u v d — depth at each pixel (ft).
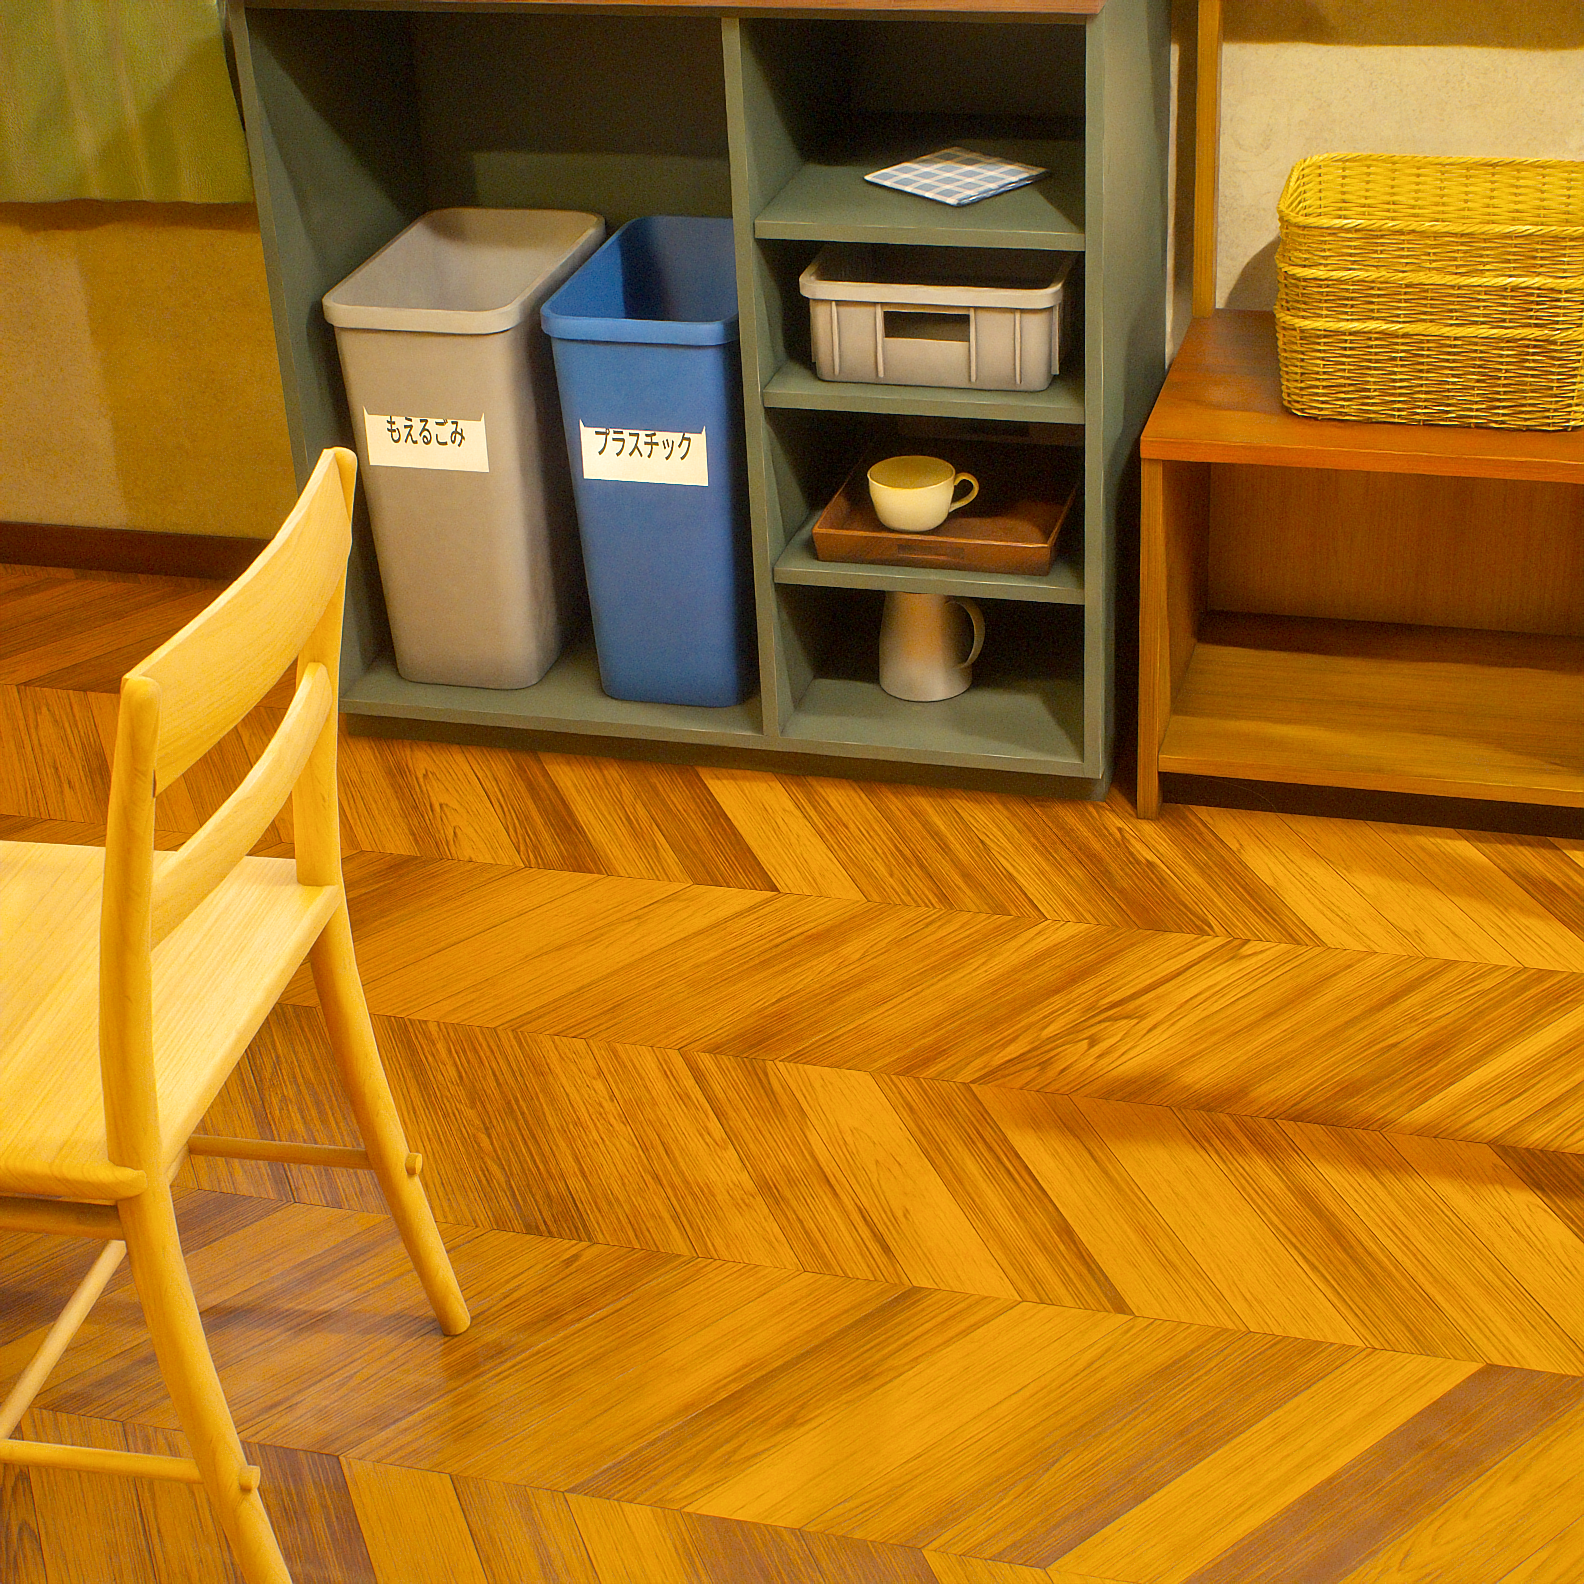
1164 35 9.920
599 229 10.707
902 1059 8.854
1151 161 9.889
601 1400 7.536
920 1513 7.110
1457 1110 8.480
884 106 10.438
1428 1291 7.761
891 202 9.488
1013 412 9.467
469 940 9.593
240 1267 8.105
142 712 5.535
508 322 9.950
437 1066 8.944
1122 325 9.593
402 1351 7.749
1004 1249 8.009
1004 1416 7.406
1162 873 9.757
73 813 10.507
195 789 10.624
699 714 10.471
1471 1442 7.237
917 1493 7.172
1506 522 10.462
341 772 10.686
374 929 9.685
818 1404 7.481
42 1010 6.651
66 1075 6.409
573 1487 7.251
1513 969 9.131
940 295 9.402
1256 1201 8.144
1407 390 9.258
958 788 10.342
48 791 10.666
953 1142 8.462
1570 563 10.473
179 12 10.725
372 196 10.597
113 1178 6.081
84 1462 6.576
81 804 10.565
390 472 10.346
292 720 6.516
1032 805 10.213
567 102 10.759
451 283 11.097
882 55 10.347
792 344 9.994
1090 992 9.132
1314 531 10.680
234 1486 6.501
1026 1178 8.291
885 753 10.203
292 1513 7.218
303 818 6.998
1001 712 10.369
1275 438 9.289
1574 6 9.688
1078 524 10.187
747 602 10.360
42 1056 6.481
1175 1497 7.115
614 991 9.273
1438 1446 7.230
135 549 12.314
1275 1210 8.104
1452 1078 8.624
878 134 10.191
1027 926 9.500
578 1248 8.106
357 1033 7.317
